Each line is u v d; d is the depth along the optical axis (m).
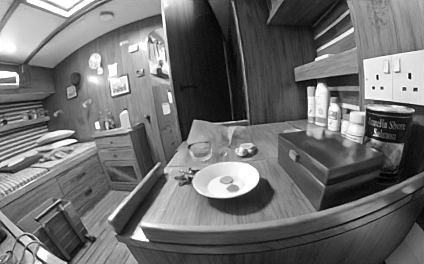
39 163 1.003
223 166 0.282
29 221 0.547
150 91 1.534
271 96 0.655
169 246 0.143
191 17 0.842
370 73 0.201
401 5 0.091
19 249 0.201
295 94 0.640
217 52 1.200
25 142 1.369
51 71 1.544
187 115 0.833
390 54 0.154
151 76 1.623
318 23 0.481
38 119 1.547
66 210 0.716
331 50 0.447
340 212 0.114
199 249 0.139
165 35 0.663
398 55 0.126
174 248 0.143
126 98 1.579
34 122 1.468
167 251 0.148
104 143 1.414
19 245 0.214
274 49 0.599
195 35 0.891
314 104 0.560
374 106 0.181
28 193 0.632
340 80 0.433
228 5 0.720
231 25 0.798
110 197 1.426
